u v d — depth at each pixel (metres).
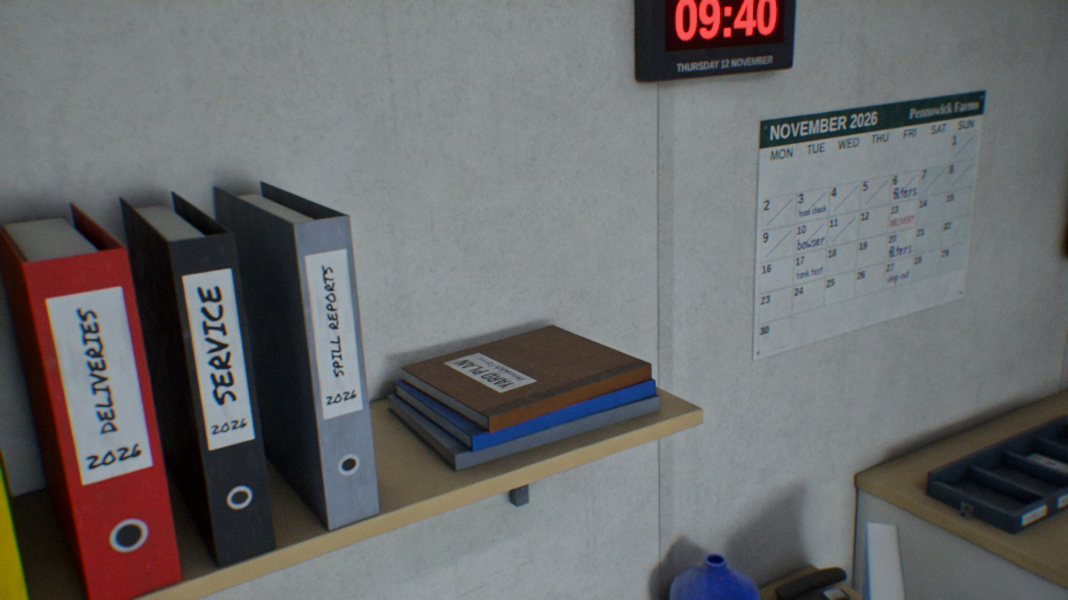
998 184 1.925
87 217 0.906
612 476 1.524
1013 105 1.890
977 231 1.924
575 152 1.341
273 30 1.075
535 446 1.093
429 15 1.174
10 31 0.941
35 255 0.810
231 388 0.845
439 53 1.192
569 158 1.338
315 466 0.930
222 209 1.045
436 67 1.194
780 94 1.537
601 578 1.562
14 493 1.038
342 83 1.132
